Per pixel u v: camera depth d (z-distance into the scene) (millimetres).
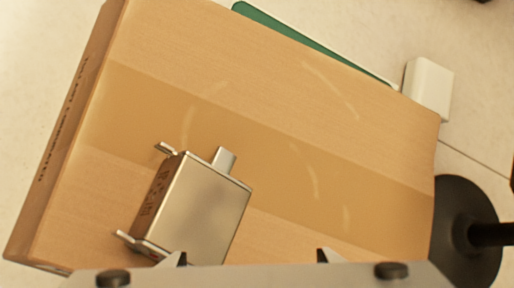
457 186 567
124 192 379
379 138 467
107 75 393
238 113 424
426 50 615
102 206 372
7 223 421
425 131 488
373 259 438
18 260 390
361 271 127
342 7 586
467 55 636
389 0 612
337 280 122
